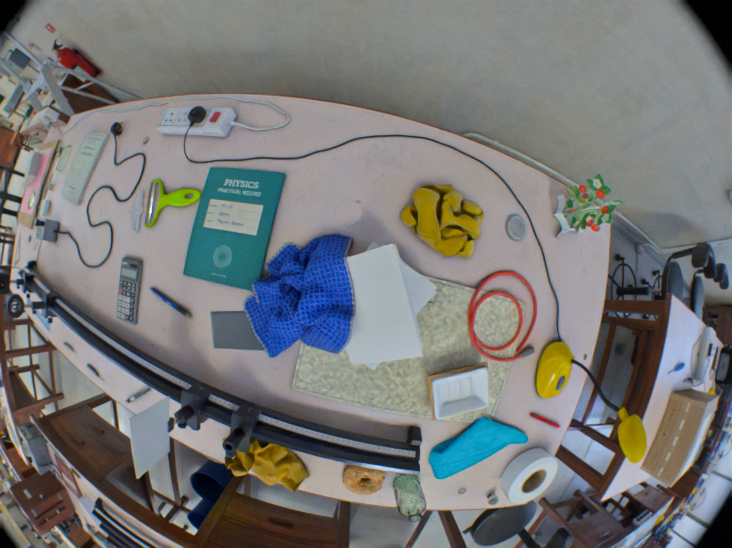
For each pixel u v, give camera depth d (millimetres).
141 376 413
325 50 900
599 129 734
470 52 713
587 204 403
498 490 488
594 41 361
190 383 448
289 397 498
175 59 929
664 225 959
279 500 1335
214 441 493
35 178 491
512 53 629
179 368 499
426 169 515
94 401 1021
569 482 1326
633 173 818
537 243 511
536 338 503
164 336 502
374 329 420
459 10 533
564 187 516
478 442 478
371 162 516
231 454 348
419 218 474
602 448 1339
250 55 958
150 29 635
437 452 481
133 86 1124
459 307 501
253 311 499
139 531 469
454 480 491
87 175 505
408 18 639
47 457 444
